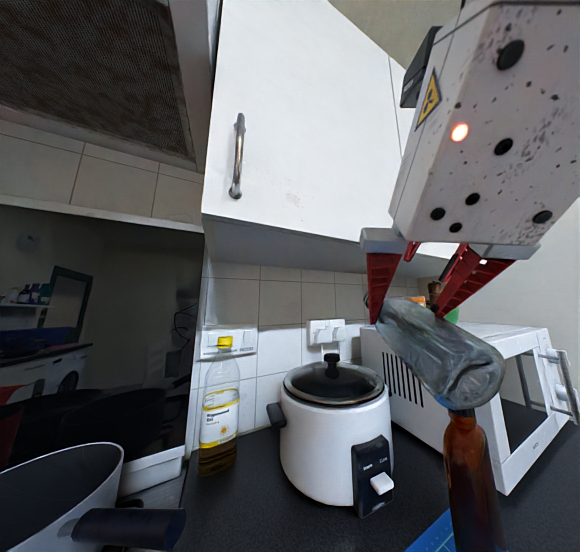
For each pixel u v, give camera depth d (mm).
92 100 366
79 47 292
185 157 509
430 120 79
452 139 69
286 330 604
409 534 274
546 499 319
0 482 253
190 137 450
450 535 270
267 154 330
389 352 543
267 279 605
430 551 253
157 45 291
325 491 298
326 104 427
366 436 316
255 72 349
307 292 665
